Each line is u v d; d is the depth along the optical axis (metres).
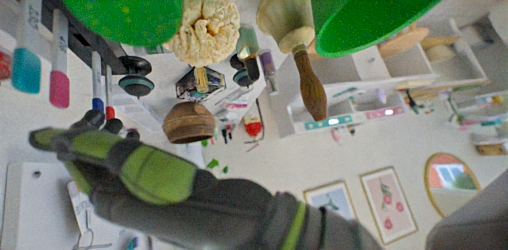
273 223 0.073
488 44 1.952
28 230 0.232
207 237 0.072
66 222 0.293
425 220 1.485
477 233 0.078
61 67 0.126
